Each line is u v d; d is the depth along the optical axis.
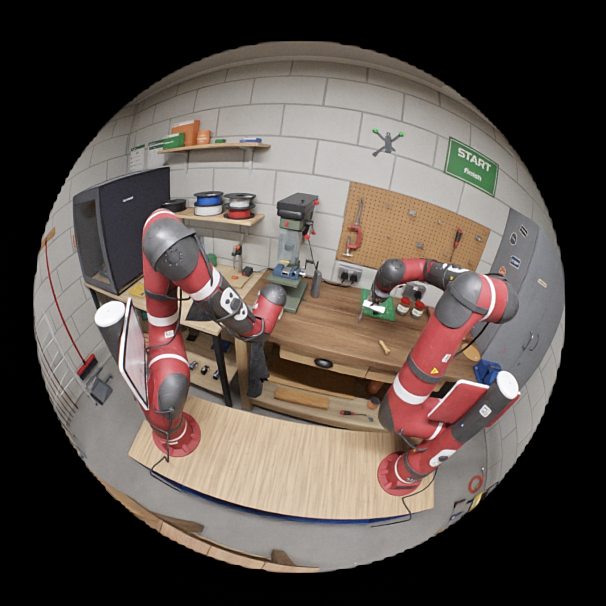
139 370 0.464
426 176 1.065
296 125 1.077
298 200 1.054
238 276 1.562
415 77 0.612
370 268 1.479
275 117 1.066
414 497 0.602
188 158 1.301
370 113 0.942
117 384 1.569
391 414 0.561
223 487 0.613
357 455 0.777
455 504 0.939
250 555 0.619
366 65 0.689
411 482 0.592
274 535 0.903
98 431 1.136
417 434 0.549
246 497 0.598
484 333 1.190
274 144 1.170
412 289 1.435
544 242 0.649
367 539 0.867
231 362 1.798
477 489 0.986
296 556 0.751
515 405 1.224
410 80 0.699
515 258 0.927
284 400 1.571
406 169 1.080
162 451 0.657
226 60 0.656
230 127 1.138
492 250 1.154
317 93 0.929
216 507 1.009
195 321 1.182
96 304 1.466
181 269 0.418
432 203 1.143
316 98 0.951
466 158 0.903
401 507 0.573
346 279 1.494
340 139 1.078
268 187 1.336
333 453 0.782
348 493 0.643
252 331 0.659
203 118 1.110
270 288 0.754
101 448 1.025
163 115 1.091
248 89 0.959
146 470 1.070
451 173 0.997
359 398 1.659
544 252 0.679
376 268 1.445
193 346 1.866
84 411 1.206
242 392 1.539
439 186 1.072
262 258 1.627
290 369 1.802
